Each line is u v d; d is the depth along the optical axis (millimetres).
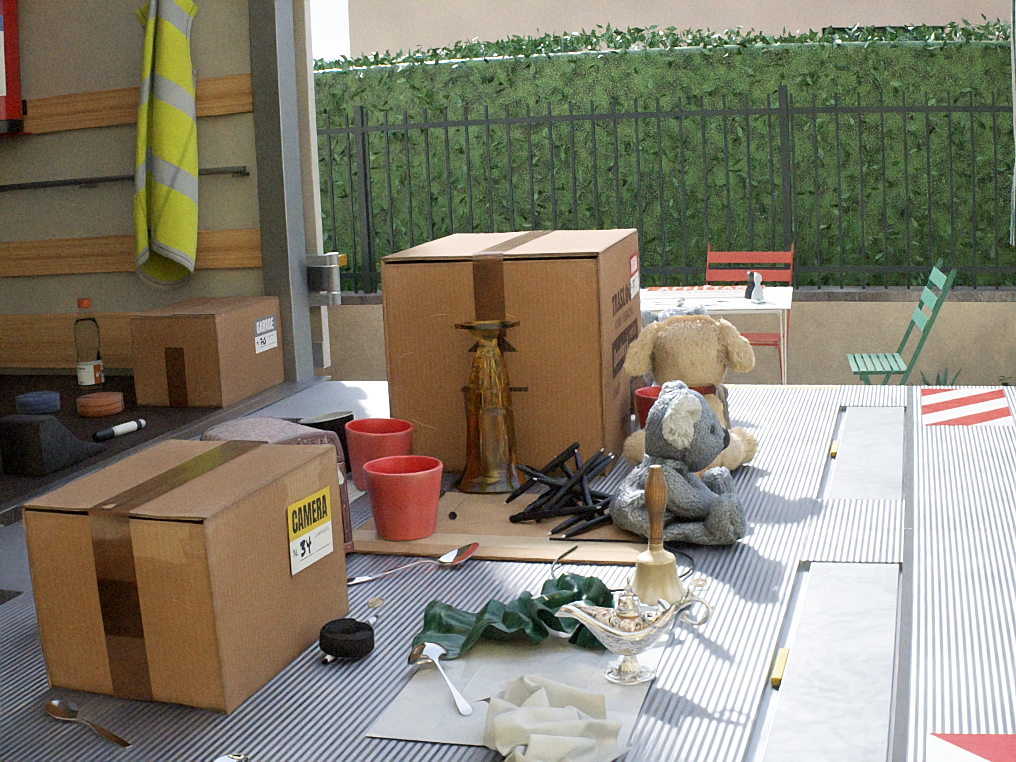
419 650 1329
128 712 1257
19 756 1153
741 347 2045
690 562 1648
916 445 2162
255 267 3102
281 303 3032
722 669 1307
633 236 2390
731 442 2045
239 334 2848
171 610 1248
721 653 1349
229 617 1257
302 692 1302
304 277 3084
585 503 1826
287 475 1381
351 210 7041
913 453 2111
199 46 3046
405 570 1676
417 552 1729
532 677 1186
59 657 1305
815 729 1155
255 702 1280
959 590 1472
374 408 2706
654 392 2273
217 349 2761
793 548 1674
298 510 1401
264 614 1329
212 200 3106
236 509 1274
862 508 1827
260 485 1327
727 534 1682
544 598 1410
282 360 3048
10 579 1679
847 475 2009
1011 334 6054
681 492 1699
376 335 7024
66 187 3224
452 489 2056
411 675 1338
